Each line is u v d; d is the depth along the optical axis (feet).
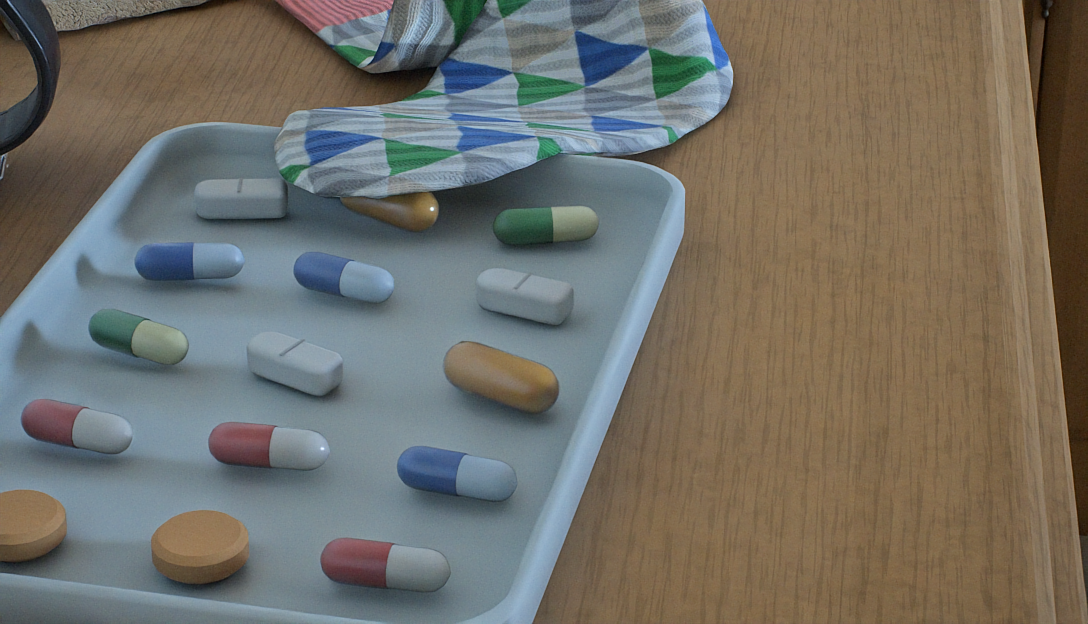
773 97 1.975
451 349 1.564
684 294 1.706
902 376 1.614
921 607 1.402
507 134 1.789
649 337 1.657
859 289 1.711
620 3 1.956
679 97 1.939
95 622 1.351
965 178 1.853
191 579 1.394
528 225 1.724
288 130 1.803
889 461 1.529
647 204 1.781
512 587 1.347
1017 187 1.876
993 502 1.490
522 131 1.800
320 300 1.681
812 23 2.099
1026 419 1.579
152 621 1.343
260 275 1.710
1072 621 1.423
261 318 1.660
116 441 1.500
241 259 1.691
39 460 1.515
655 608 1.402
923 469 1.521
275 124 1.936
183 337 1.594
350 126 1.797
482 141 1.775
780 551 1.448
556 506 1.413
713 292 1.708
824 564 1.437
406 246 1.745
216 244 1.690
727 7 2.128
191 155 1.841
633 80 1.957
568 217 1.728
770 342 1.651
